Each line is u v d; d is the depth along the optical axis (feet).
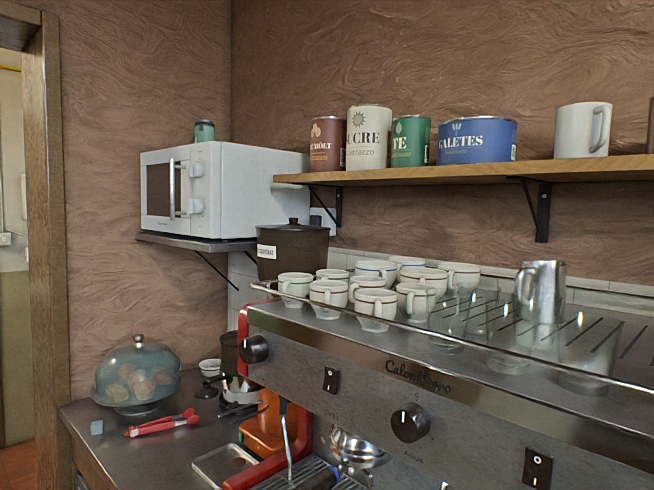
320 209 4.129
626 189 2.477
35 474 7.611
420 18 3.394
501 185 2.995
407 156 2.986
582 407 1.234
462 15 3.142
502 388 1.357
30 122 4.390
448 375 1.470
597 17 2.540
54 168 4.027
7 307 8.249
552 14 2.712
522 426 1.299
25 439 8.654
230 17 5.294
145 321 4.839
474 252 3.161
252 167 3.792
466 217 3.193
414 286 2.232
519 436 1.318
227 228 3.657
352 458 1.940
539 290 2.154
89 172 4.291
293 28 4.480
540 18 2.764
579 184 2.648
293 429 3.474
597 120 2.174
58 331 4.167
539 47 2.776
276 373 2.195
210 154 3.494
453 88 3.220
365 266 2.659
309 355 2.004
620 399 1.294
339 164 3.594
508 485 1.351
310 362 2.002
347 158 3.343
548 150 2.766
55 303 4.128
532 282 2.179
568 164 2.073
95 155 4.318
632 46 2.425
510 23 2.900
